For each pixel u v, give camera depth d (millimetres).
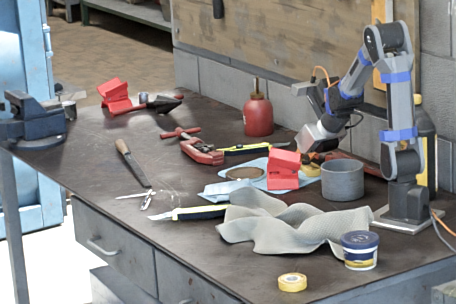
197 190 3037
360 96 2916
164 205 2949
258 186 3027
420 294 2660
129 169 3223
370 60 2747
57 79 6062
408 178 2716
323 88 2990
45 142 3441
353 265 2514
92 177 3179
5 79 5010
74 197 3196
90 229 3137
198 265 2591
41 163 3316
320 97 3003
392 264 2535
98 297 3787
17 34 4992
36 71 5068
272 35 3430
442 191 2927
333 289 2436
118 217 2891
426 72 2915
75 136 3537
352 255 2506
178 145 3396
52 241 5143
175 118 3651
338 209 2854
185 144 3315
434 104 2915
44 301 4574
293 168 2981
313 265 2555
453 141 2888
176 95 3824
